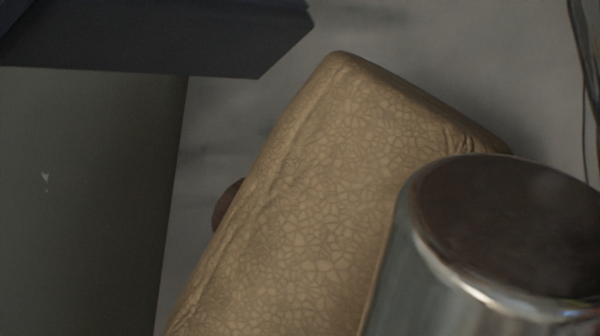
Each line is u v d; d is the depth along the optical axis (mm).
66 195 407
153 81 437
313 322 320
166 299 419
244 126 413
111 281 424
